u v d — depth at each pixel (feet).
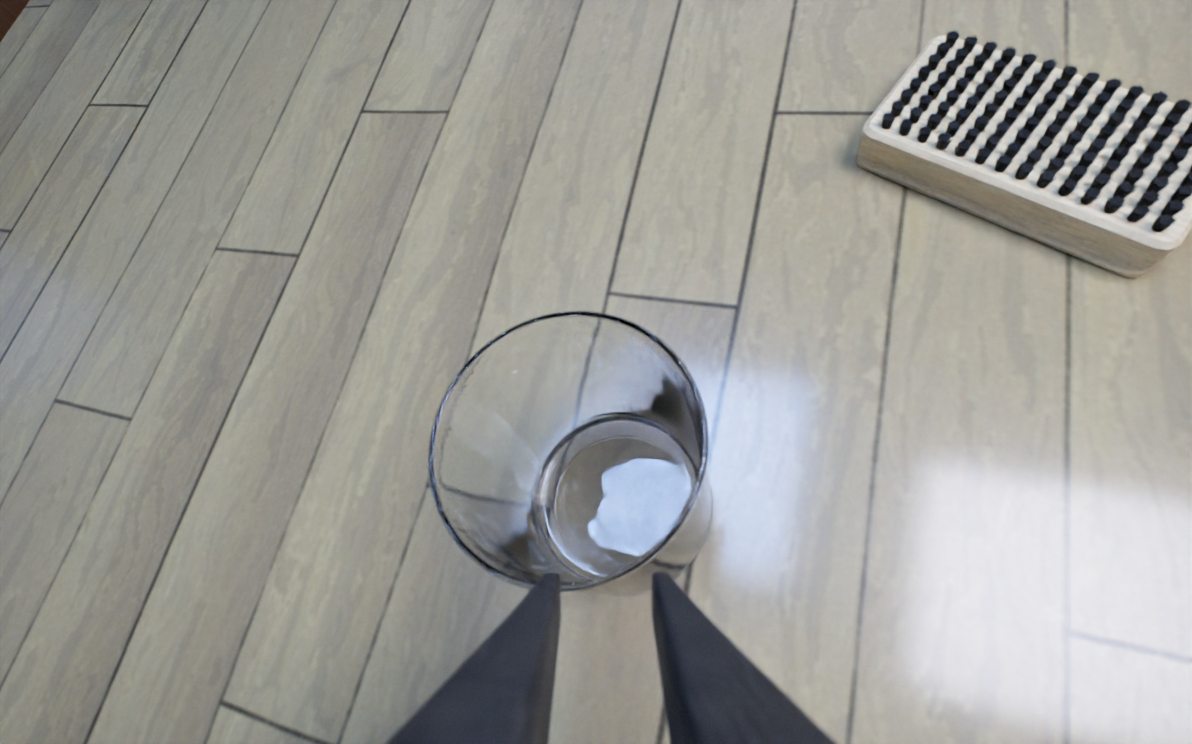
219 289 1.175
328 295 1.103
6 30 3.349
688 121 1.049
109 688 0.927
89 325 1.226
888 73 0.986
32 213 1.408
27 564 1.048
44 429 1.153
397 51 1.302
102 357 1.185
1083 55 0.915
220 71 1.431
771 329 0.878
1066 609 0.679
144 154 1.386
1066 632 0.672
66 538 1.048
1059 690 0.655
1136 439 0.721
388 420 0.978
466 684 0.329
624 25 1.168
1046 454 0.738
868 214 0.906
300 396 1.037
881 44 1.010
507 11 1.263
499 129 1.149
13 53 1.697
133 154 1.396
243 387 1.074
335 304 1.091
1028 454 0.743
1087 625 0.669
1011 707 0.660
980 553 0.718
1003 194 0.805
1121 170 0.764
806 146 0.974
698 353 0.892
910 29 1.007
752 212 0.955
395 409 0.982
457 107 1.197
